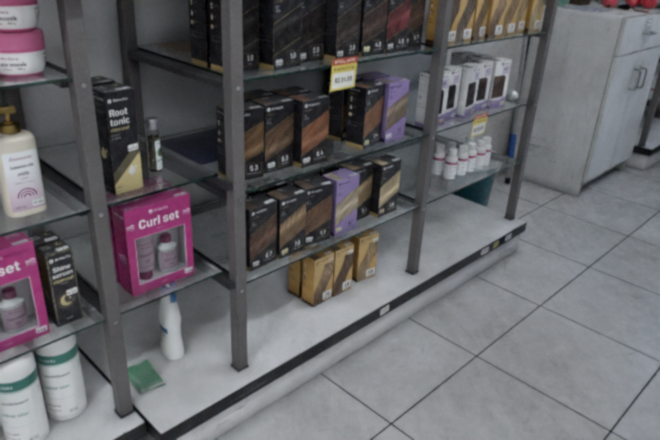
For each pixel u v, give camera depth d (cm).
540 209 281.4
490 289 215.2
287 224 149.3
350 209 165.1
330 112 163.6
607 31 265.8
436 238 221.0
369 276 193.3
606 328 196.8
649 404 165.1
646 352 186.1
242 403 149.1
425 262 204.4
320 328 167.8
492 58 201.6
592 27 269.9
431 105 172.2
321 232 160.3
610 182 317.7
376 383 167.5
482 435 151.8
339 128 163.5
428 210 243.1
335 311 175.6
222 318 169.8
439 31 163.5
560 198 294.6
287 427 151.1
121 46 145.6
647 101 328.7
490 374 173.2
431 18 168.1
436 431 152.3
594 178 319.8
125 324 165.1
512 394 166.1
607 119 284.3
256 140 134.5
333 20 138.0
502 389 167.7
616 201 294.6
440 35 163.6
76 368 130.1
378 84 157.3
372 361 176.0
